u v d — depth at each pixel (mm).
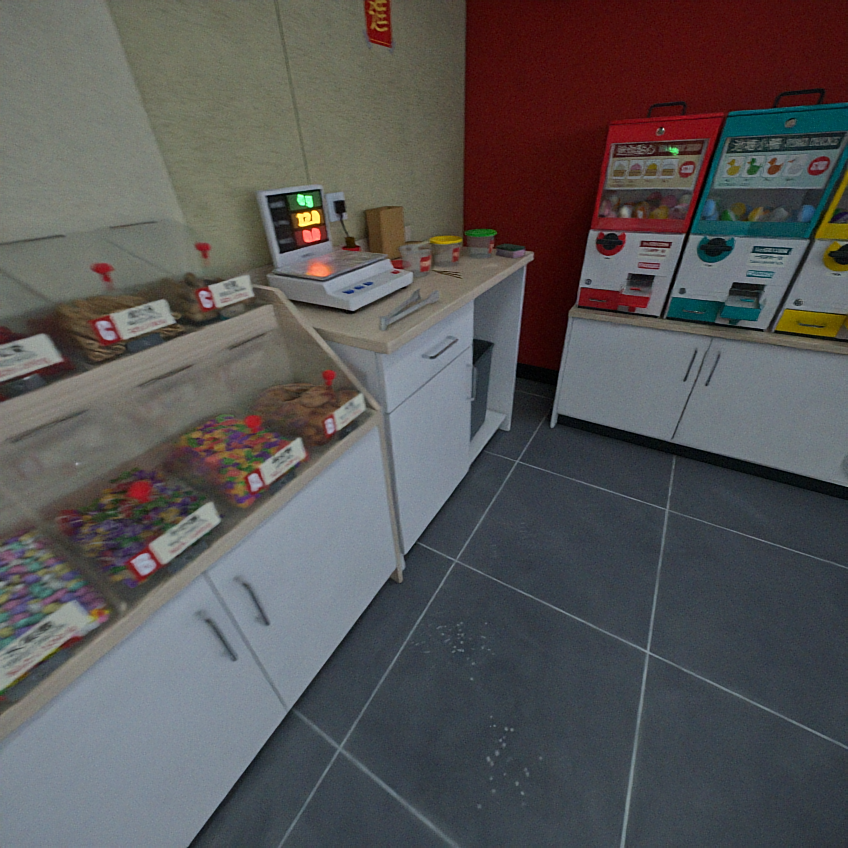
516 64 1699
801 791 874
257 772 936
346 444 843
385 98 1434
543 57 1642
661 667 1085
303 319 912
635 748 945
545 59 1642
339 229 1411
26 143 712
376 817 865
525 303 2213
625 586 1285
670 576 1309
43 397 610
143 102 848
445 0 1569
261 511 685
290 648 885
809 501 1551
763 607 1212
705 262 1377
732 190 1513
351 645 1166
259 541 713
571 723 989
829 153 1140
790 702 1009
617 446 1876
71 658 487
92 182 801
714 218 1362
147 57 834
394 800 886
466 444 1520
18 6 665
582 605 1238
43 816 516
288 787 911
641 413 1741
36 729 480
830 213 1192
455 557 1402
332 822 861
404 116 1543
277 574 780
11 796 477
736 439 1595
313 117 1204
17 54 677
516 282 1596
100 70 769
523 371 2435
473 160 1977
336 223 1392
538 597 1266
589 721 991
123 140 825
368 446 936
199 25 897
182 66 890
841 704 1002
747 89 1404
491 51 1721
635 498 1599
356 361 938
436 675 1090
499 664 1107
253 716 836
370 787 905
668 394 1641
